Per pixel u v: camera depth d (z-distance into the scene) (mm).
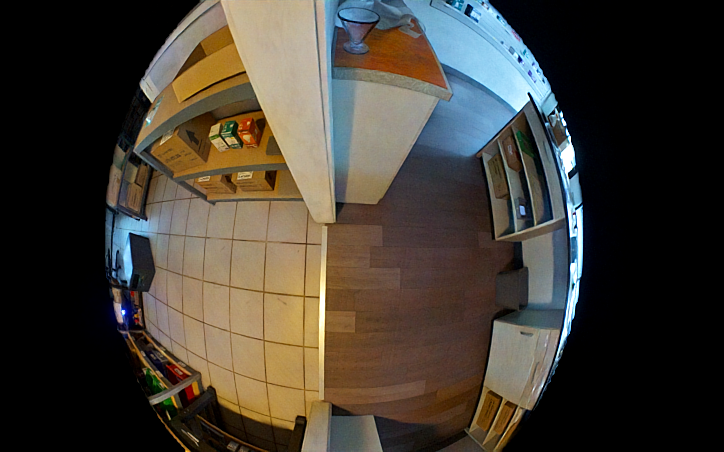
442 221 1229
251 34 148
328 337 1081
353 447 682
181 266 1099
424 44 377
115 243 1003
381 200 1235
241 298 1095
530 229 737
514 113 1565
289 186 1104
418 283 1153
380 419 981
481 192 1289
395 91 392
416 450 904
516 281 896
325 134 399
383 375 1046
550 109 686
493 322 1077
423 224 1219
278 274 1133
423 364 1060
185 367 897
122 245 1037
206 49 313
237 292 1100
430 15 920
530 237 938
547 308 645
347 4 315
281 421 950
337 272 1149
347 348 1073
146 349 683
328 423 796
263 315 1087
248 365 1017
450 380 1033
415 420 974
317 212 976
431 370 1052
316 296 1121
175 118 332
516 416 350
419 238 1202
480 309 1129
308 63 218
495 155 1108
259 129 737
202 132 629
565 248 485
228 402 937
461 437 832
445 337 1093
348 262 1161
